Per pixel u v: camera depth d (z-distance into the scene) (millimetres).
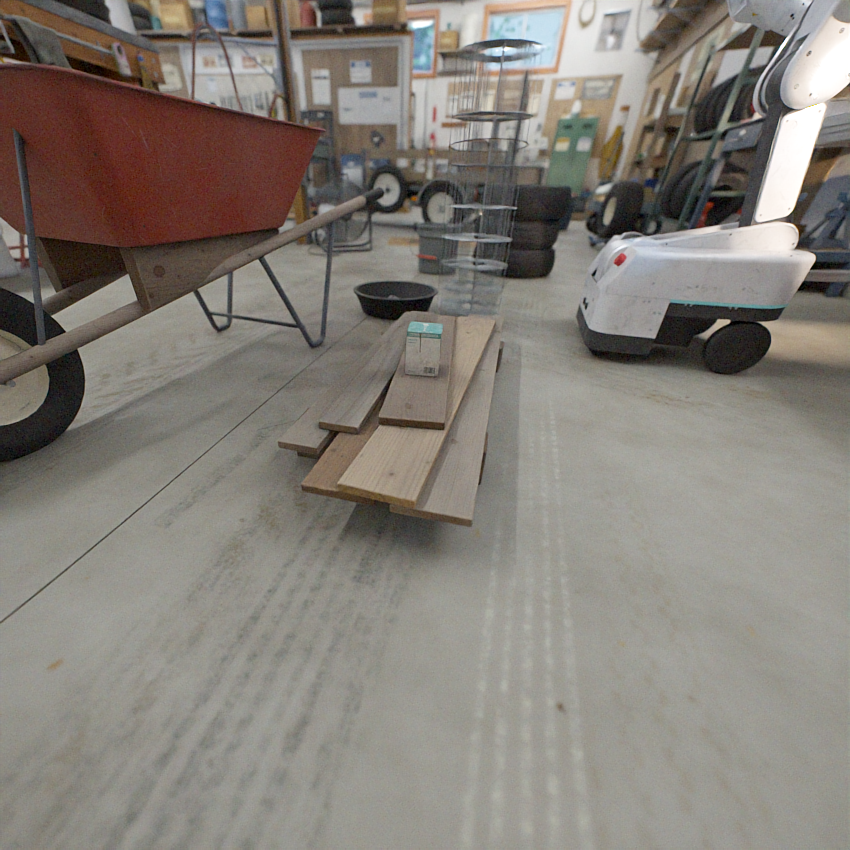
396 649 576
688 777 459
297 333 1714
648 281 1331
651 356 1580
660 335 1525
